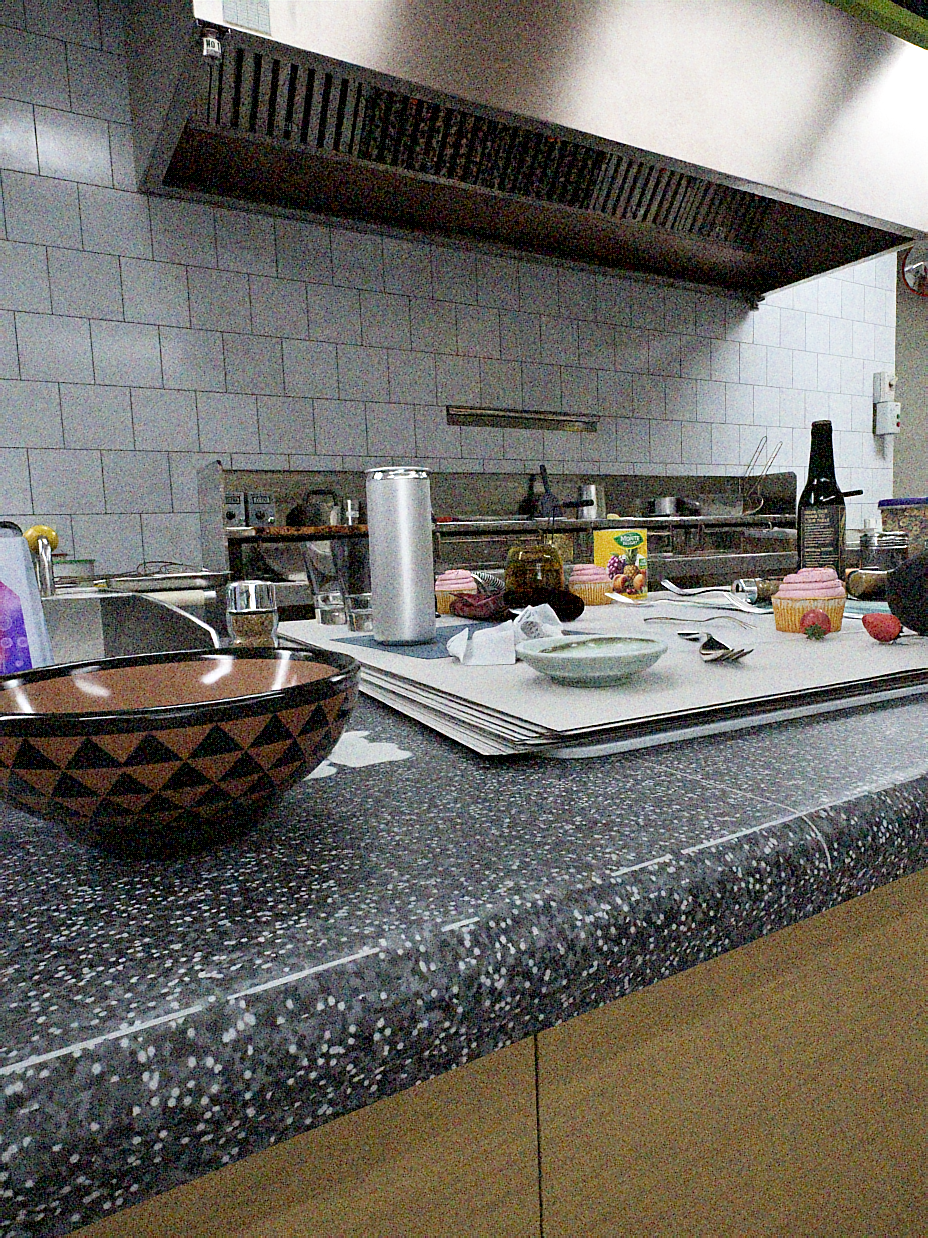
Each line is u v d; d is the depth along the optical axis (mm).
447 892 241
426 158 2759
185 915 233
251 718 242
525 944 224
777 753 378
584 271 3373
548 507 3229
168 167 2492
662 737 400
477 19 2022
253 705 242
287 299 2738
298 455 2797
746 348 3916
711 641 582
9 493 2357
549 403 3334
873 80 2845
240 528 2448
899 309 5503
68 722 224
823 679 470
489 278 3142
